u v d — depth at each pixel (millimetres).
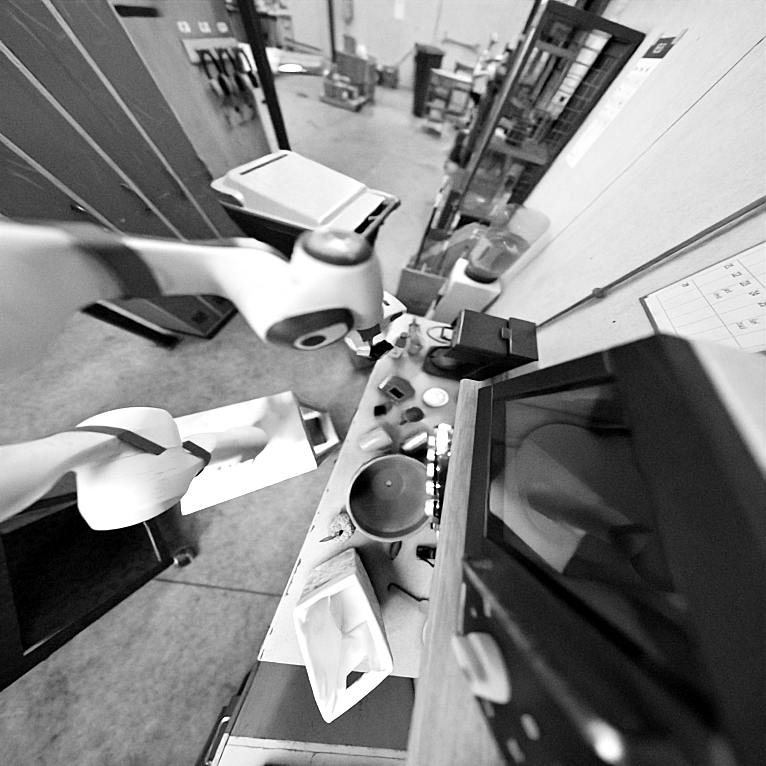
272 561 1168
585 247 712
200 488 570
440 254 1516
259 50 1495
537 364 727
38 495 214
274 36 5850
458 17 6134
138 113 914
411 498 630
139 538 996
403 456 605
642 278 496
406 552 598
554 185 1088
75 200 842
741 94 440
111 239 147
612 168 726
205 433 458
